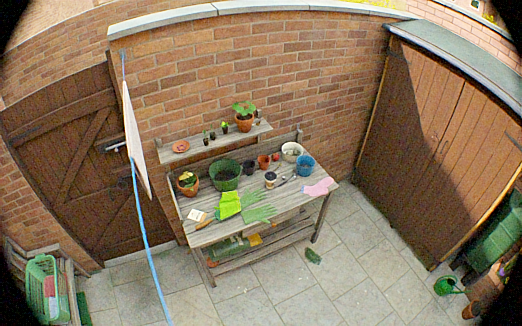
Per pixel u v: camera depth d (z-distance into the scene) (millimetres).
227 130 1575
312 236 2272
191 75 1339
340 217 2553
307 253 2244
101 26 1849
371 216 2546
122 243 1924
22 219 1191
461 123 1370
